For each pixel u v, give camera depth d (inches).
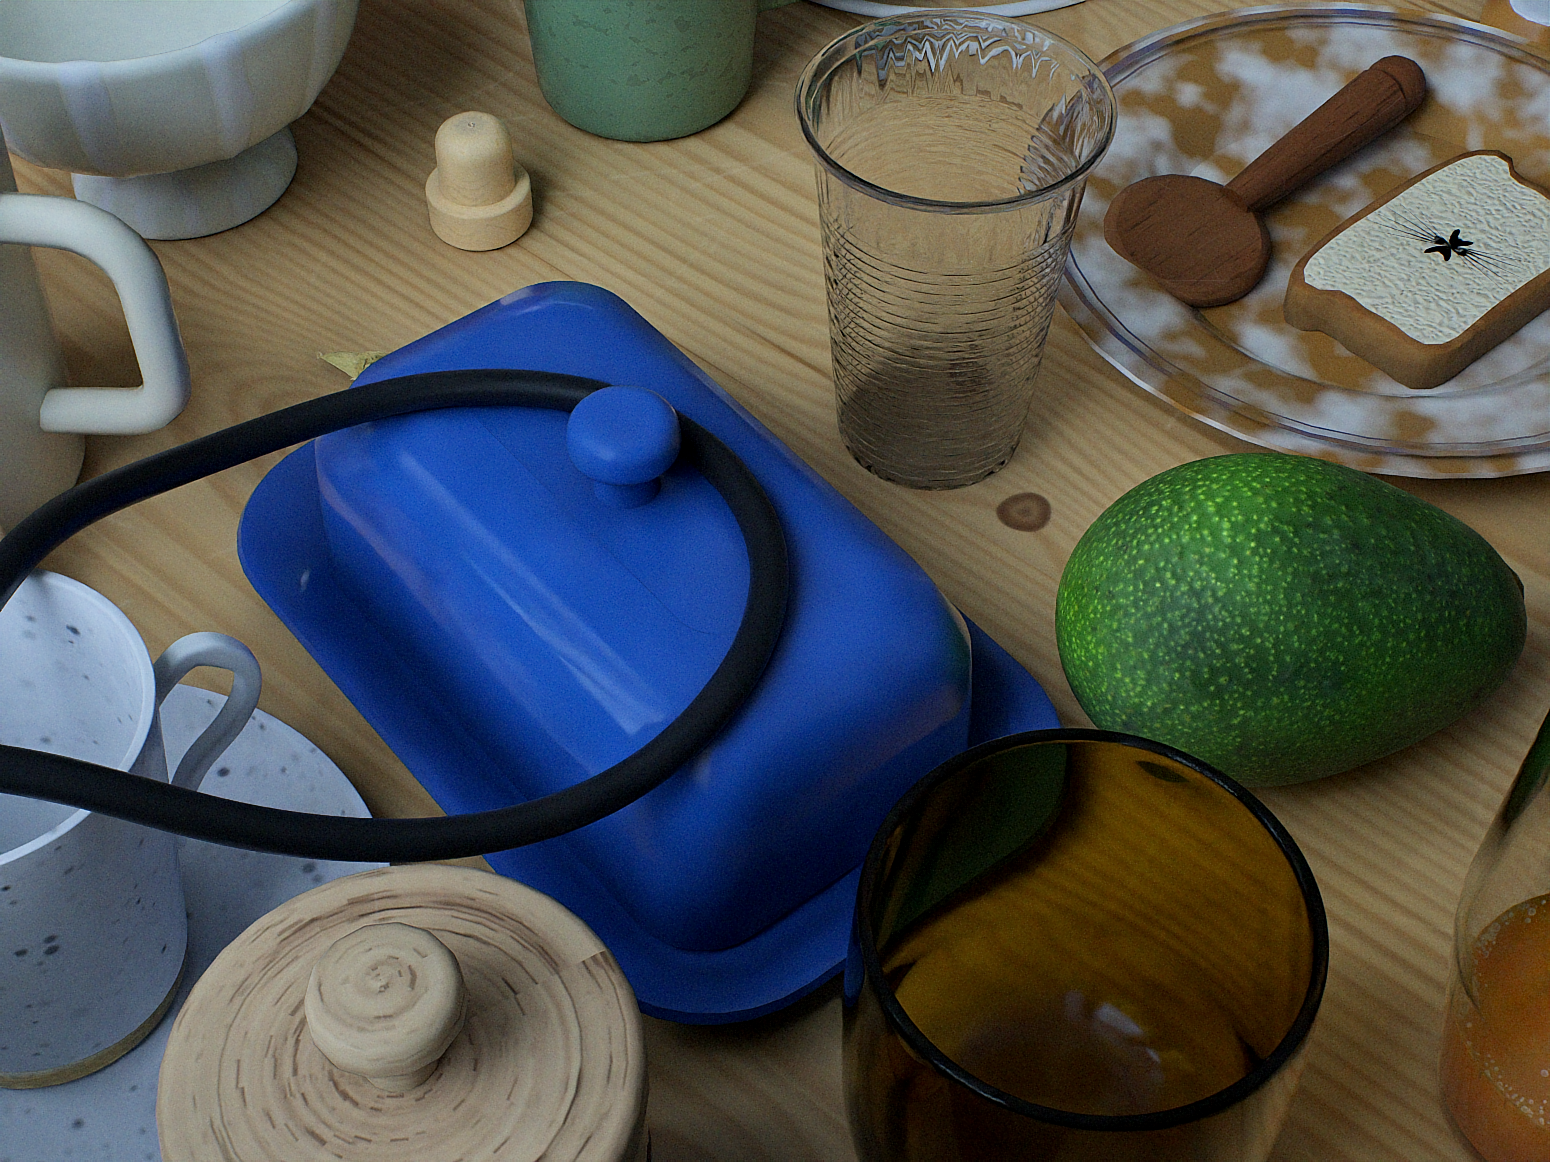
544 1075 13.15
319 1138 12.87
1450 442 20.96
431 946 12.71
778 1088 17.20
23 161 24.59
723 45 24.11
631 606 17.23
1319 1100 17.15
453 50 25.96
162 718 19.29
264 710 19.60
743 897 17.29
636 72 23.92
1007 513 21.17
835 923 17.70
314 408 18.17
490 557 17.70
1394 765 19.25
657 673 16.82
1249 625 17.21
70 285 23.25
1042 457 21.66
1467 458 20.79
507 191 23.37
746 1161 16.80
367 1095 13.03
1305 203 23.89
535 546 17.65
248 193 23.76
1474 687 18.16
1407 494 18.35
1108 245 22.84
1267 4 26.62
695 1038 17.48
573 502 17.96
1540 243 22.69
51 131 21.33
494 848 15.68
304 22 21.45
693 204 24.15
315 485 20.75
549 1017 13.41
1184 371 21.45
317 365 22.47
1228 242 22.98
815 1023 17.57
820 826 17.41
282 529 20.35
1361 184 24.10
